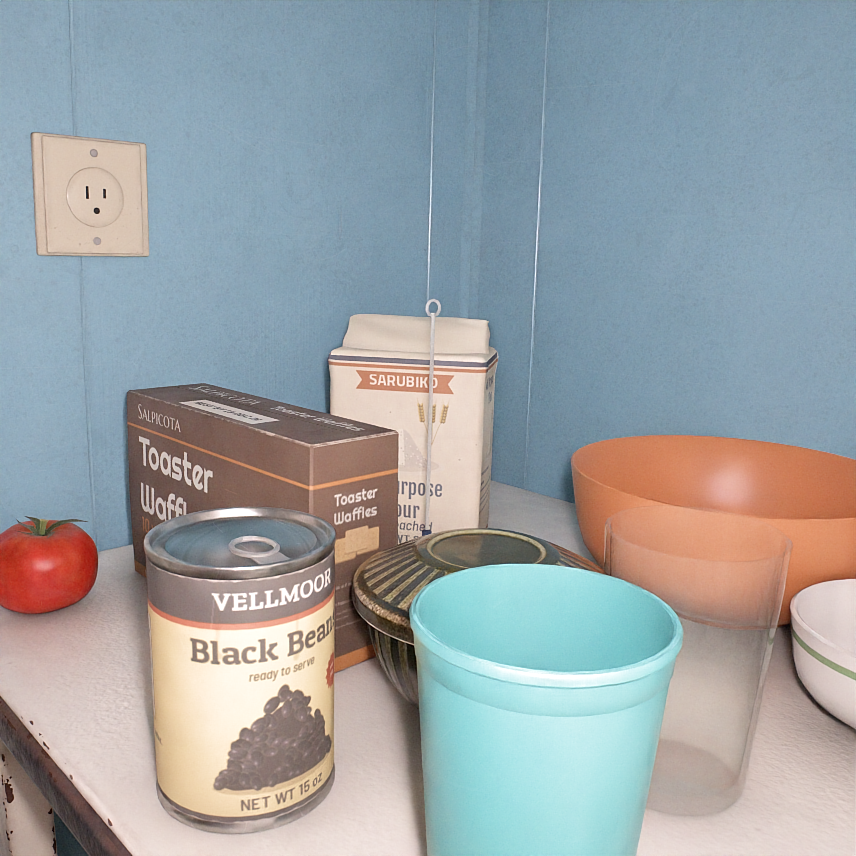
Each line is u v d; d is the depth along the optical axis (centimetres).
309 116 72.9
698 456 66.2
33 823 57.6
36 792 57.4
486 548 41.9
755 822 34.7
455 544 42.3
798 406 65.8
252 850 32.3
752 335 67.8
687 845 33.2
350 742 39.8
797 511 62.9
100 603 54.3
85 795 35.5
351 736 40.3
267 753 32.8
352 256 78.6
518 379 86.4
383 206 80.2
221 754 32.4
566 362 81.7
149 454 55.6
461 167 86.2
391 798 35.7
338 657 46.2
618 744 23.1
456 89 84.0
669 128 70.9
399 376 60.6
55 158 58.5
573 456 58.3
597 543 53.4
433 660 23.9
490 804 23.6
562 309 81.3
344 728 41.0
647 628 27.3
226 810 32.9
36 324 60.3
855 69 59.7
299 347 76.3
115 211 61.9
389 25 77.1
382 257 81.1
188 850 32.1
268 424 47.3
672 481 66.3
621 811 24.0
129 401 57.0
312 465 42.8
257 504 46.6
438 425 60.7
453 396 60.3
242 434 47.1
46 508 63.0
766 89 64.5
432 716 24.7
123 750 38.5
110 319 63.9
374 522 46.4
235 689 31.9
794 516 63.0
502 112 83.7
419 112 81.2
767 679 46.8
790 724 42.2
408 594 38.0
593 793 23.3
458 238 87.6
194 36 64.6
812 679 40.4
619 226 75.6
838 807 35.7
